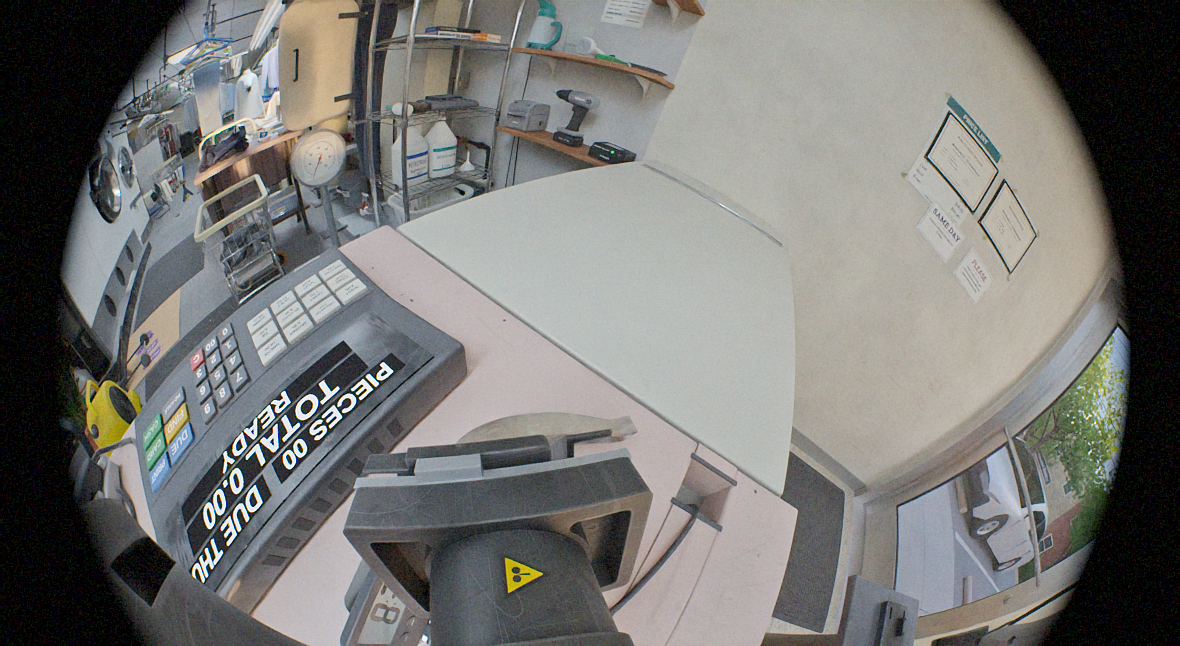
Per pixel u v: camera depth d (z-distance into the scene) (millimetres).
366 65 734
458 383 241
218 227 477
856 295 879
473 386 244
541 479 90
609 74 872
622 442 251
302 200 1221
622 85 885
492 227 401
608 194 599
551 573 65
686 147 941
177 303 662
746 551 209
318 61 477
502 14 800
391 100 1147
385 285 282
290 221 1434
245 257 719
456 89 1100
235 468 97
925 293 671
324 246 1385
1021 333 345
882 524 1044
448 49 921
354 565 127
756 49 565
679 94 816
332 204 1675
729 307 442
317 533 128
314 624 85
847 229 777
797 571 953
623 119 982
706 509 263
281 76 383
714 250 570
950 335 648
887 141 503
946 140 330
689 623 161
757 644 150
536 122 1066
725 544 210
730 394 323
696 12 545
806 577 935
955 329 621
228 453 101
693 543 206
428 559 71
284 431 130
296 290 205
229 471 94
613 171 734
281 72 369
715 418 295
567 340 305
